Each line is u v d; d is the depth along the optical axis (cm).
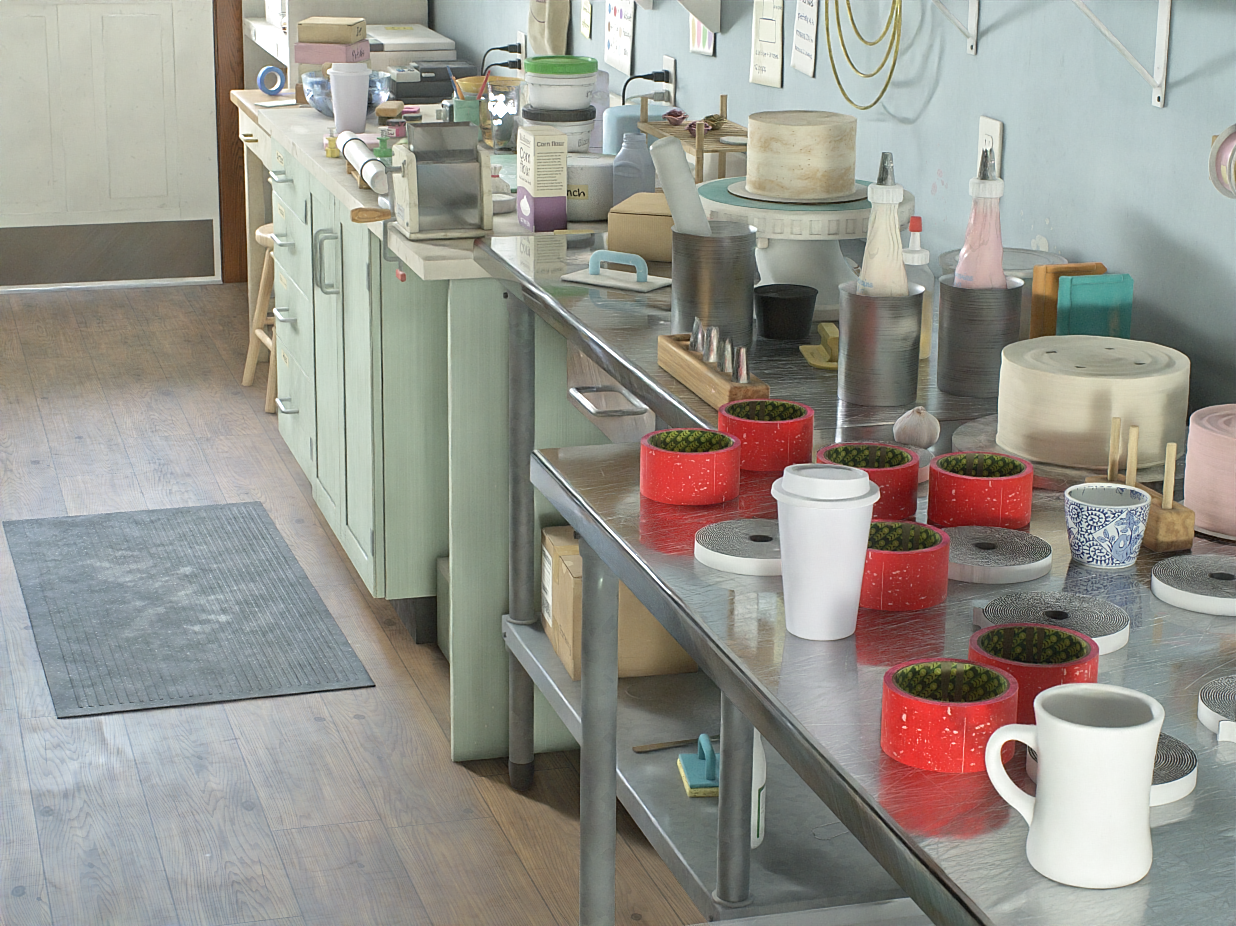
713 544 240.1
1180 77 303.7
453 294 405.7
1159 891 171.7
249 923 368.5
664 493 258.6
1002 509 250.2
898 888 314.2
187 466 601.5
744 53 455.9
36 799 410.9
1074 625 219.0
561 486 266.2
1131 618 226.0
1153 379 266.8
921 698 191.2
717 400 294.2
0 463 602.1
